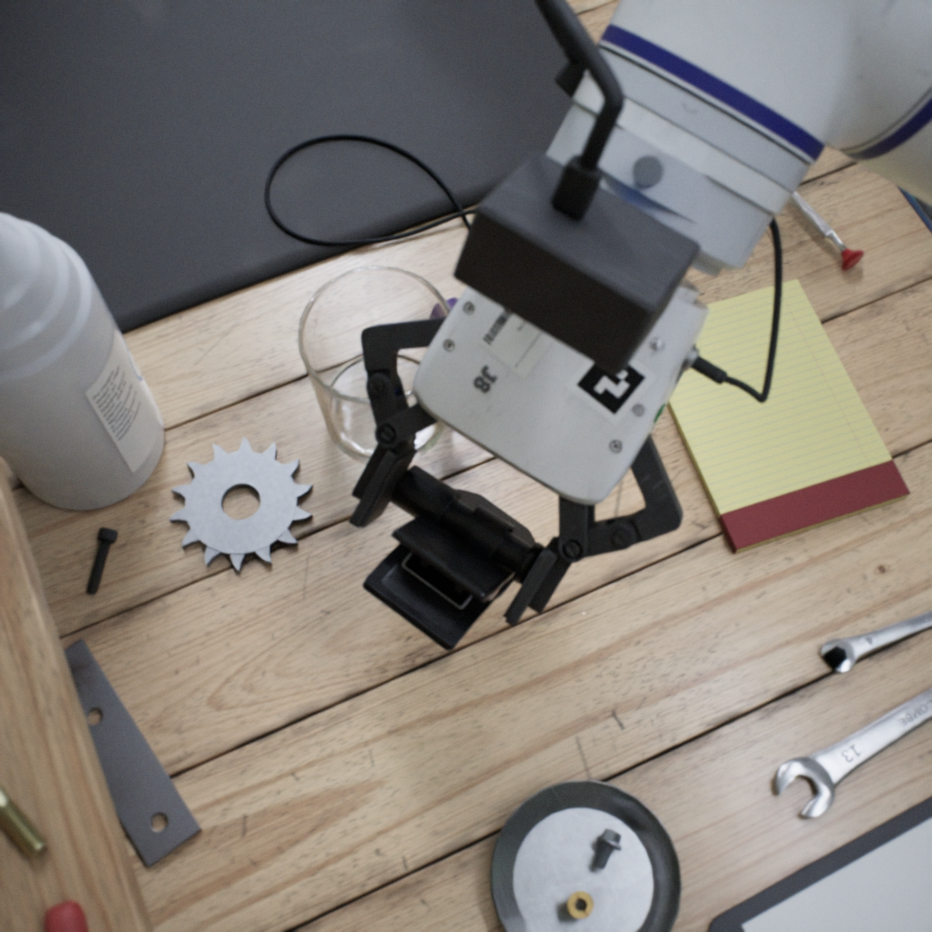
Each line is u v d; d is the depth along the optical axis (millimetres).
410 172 750
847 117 455
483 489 666
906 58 434
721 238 458
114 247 725
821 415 678
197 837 588
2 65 782
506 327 495
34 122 763
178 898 576
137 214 735
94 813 410
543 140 762
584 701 618
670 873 571
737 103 432
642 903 575
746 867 585
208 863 583
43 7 803
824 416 678
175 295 711
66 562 646
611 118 357
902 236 739
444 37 796
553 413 497
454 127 765
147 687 618
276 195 742
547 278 379
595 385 490
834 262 731
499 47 793
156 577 643
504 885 571
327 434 679
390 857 585
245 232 730
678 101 436
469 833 590
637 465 511
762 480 661
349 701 617
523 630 633
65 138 758
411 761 604
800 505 655
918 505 665
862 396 693
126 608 636
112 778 594
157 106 770
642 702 618
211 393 689
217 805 594
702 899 578
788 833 592
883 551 654
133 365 609
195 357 699
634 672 624
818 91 437
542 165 400
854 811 596
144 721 611
